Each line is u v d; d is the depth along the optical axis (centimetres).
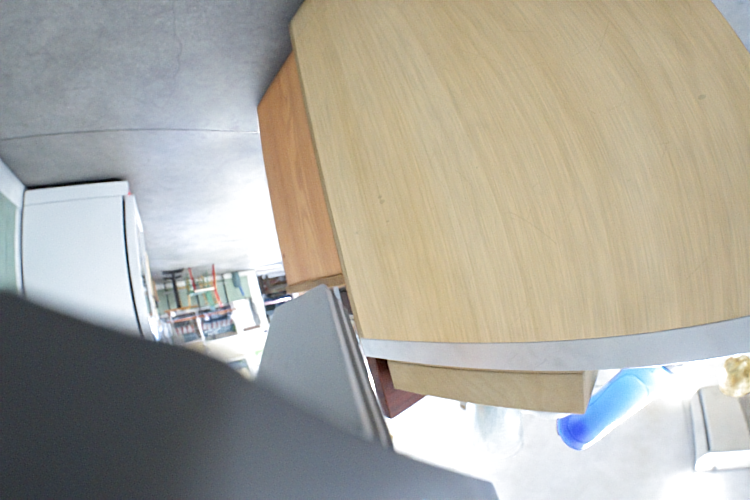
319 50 51.9
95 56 44.3
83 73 46.9
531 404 29.1
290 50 72.6
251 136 117.3
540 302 27.0
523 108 25.4
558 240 24.9
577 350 23.8
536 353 27.4
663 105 14.7
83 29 34.8
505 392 32.1
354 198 48.9
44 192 80.6
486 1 24.6
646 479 124.1
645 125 16.5
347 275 53.6
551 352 26.1
